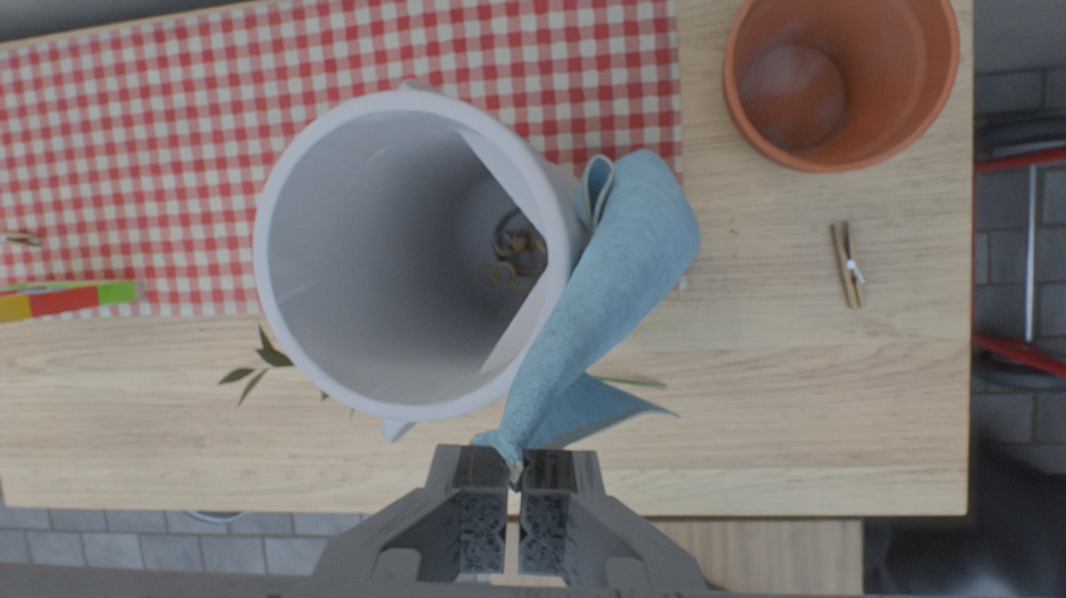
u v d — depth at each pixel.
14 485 0.656
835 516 0.653
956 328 0.484
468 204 0.483
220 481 0.613
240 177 0.563
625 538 0.089
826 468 0.515
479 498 0.101
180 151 0.569
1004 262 1.213
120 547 1.655
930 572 0.972
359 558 0.080
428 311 0.382
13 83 0.589
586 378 0.387
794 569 0.658
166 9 0.591
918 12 0.369
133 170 0.580
